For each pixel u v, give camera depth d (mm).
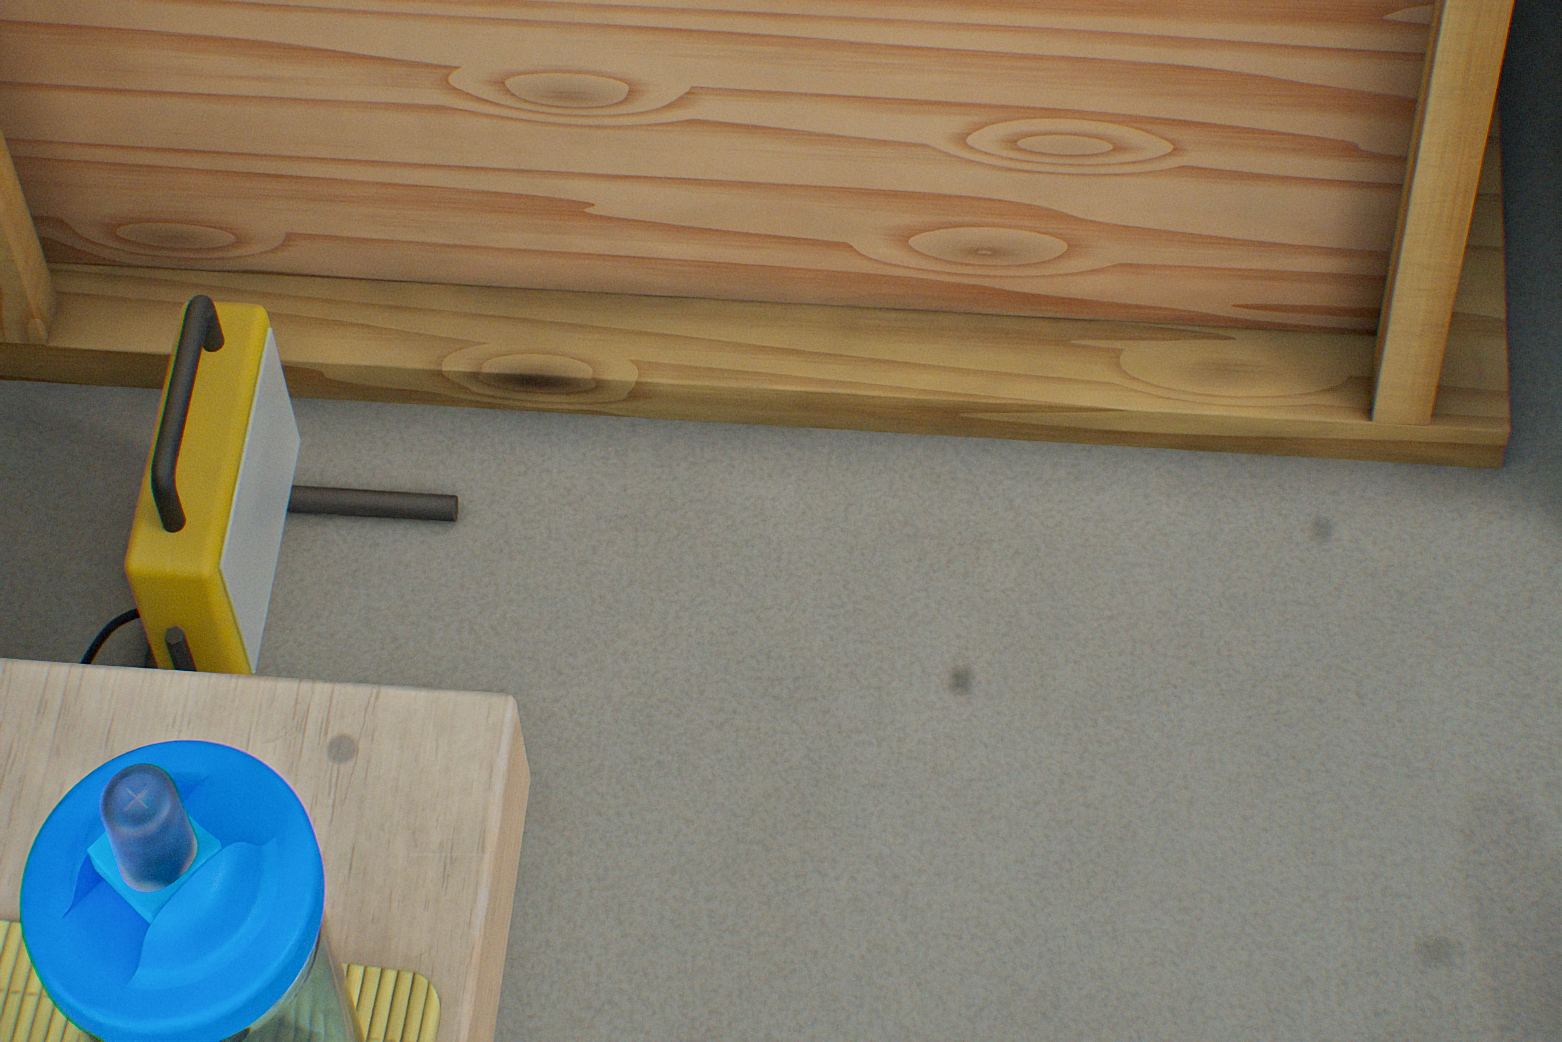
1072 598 2100
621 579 2126
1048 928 1980
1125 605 2095
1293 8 1942
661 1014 1964
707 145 2082
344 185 2146
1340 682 2057
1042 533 2126
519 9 2012
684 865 2015
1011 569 2113
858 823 2024
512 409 2199
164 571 1887
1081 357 2149
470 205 2147
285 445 2034
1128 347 2151
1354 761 2027
